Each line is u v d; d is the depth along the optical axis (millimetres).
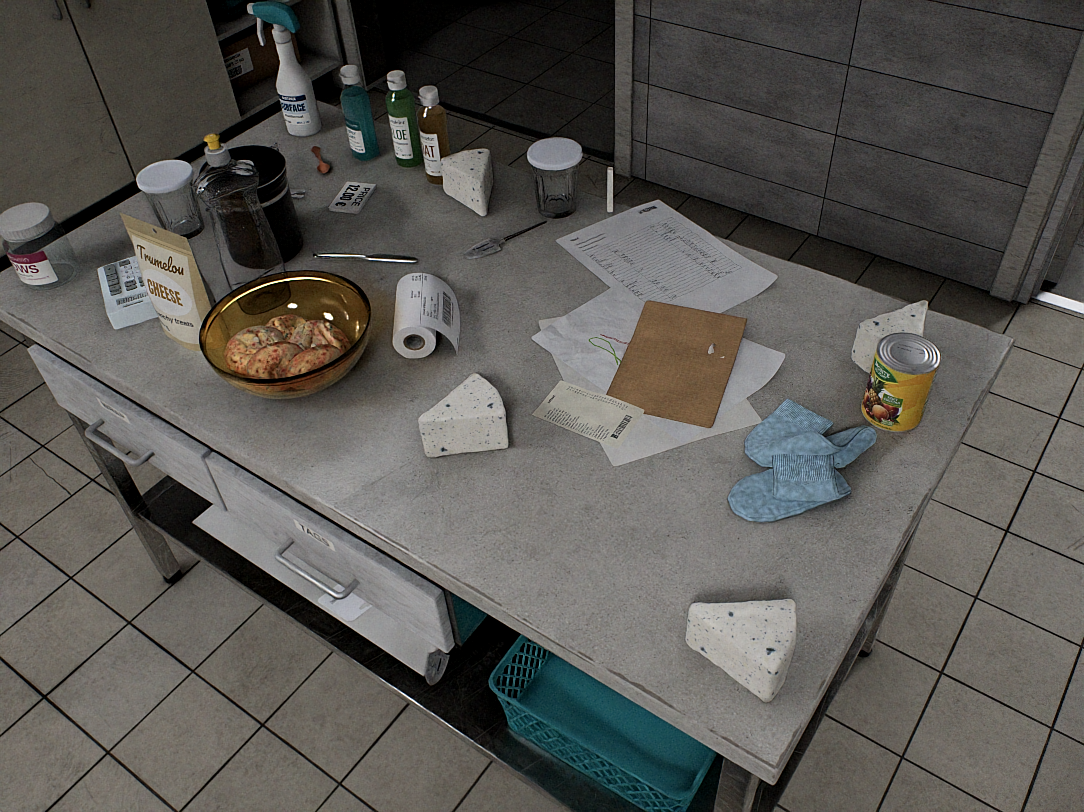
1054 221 2416
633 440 1218
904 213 2646
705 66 2731
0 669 1941
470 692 1594
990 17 2213
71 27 2691
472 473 1192
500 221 1580
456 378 1316
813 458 1134
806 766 1724
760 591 1051
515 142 3333
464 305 1428
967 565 2012
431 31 4011
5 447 2389
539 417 1255
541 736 1529
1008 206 2461
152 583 2075
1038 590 1962
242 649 1948
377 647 1663
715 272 1456
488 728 1548
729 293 1419
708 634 961
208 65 3105
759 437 1202
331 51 3582
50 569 2114
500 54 3828
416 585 1193
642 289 1433
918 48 2352
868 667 1857
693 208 2996
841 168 2675
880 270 2732
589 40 3881
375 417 1269
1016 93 2281
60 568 2115
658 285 1438
